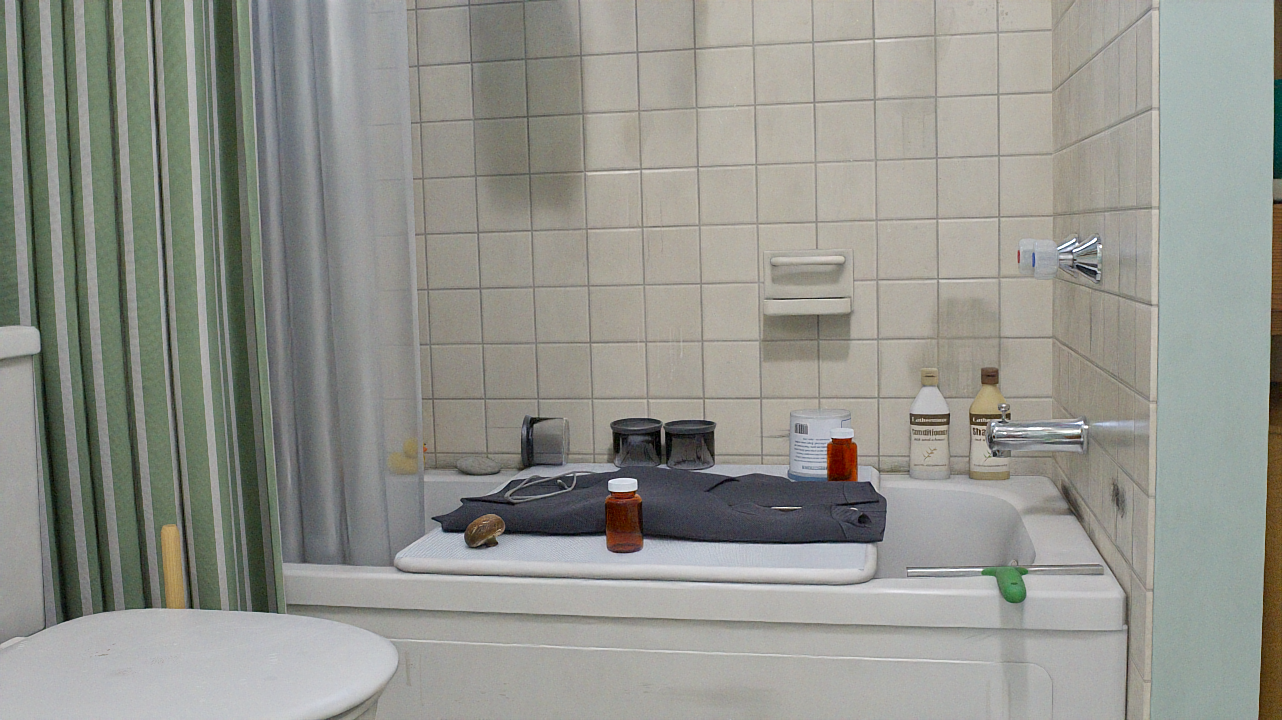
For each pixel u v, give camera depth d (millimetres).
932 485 2147
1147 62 1340
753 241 2257
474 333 2383
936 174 2180
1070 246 1854
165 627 1339
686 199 2274
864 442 2255
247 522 1670
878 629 1534
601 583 1598
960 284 2191
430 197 2373
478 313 2377
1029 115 2138
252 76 1576
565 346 2349
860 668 1540
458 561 1650
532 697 1633
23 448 1440
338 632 1316
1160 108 1320
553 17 2288
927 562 2143
